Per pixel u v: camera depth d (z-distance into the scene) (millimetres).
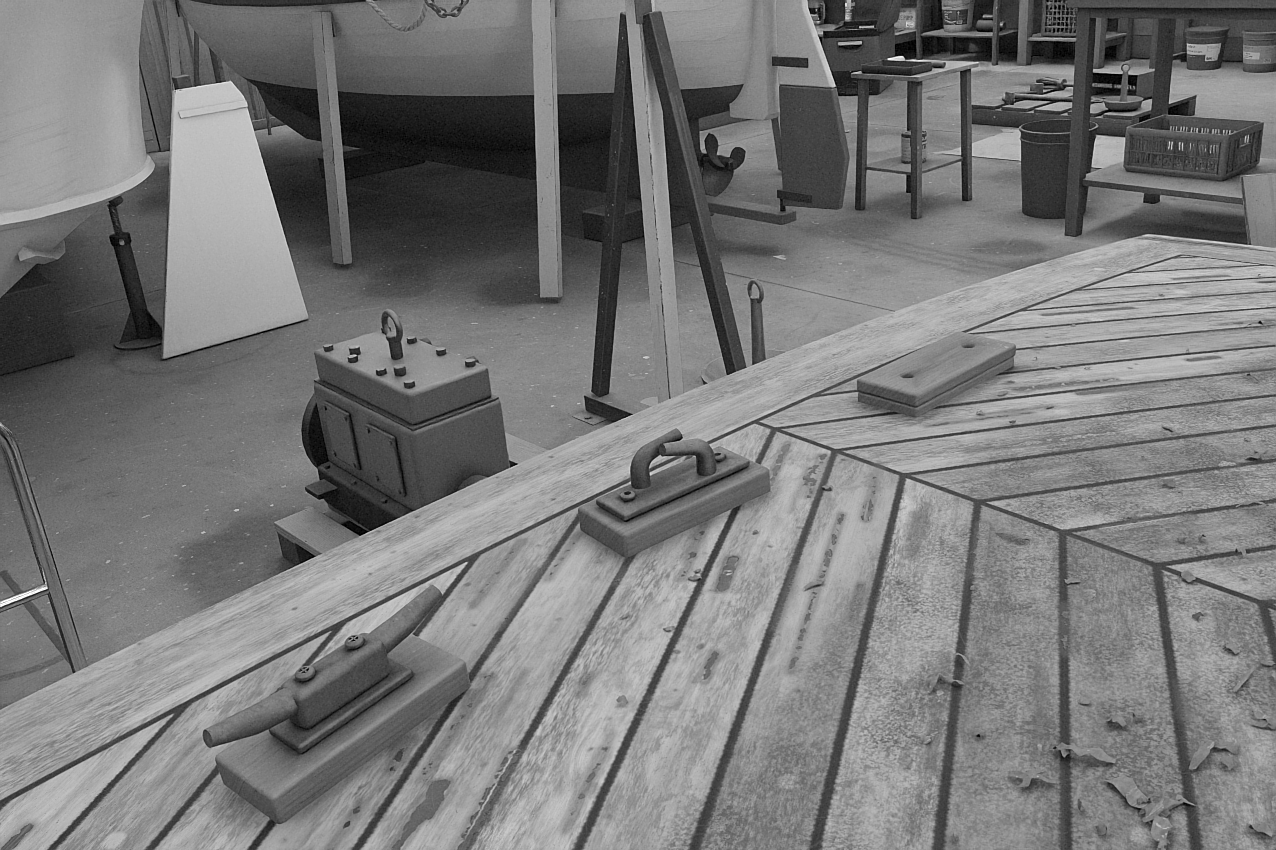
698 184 2872
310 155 7935
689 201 2881
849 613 705
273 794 592
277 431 3559
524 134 5428
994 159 6109
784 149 4644
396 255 5340
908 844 538
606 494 818
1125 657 643
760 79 4590
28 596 1869
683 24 4432
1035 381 1001
